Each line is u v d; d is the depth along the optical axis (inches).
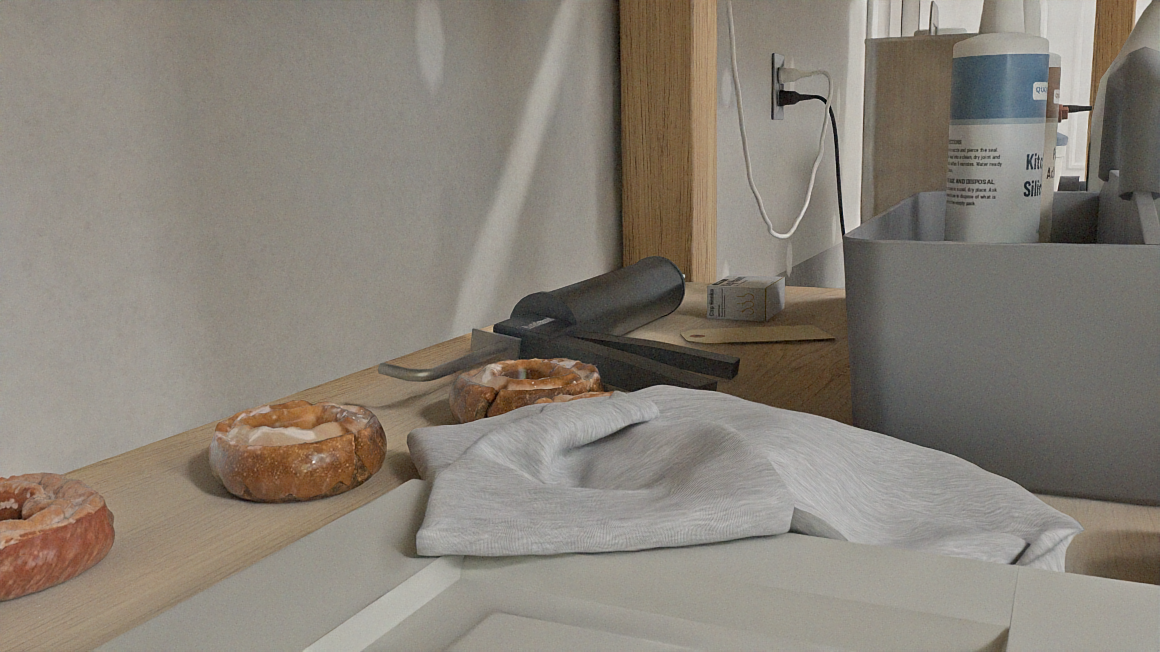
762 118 70.47
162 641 11.36
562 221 44.01
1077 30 123.82
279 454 19.47
